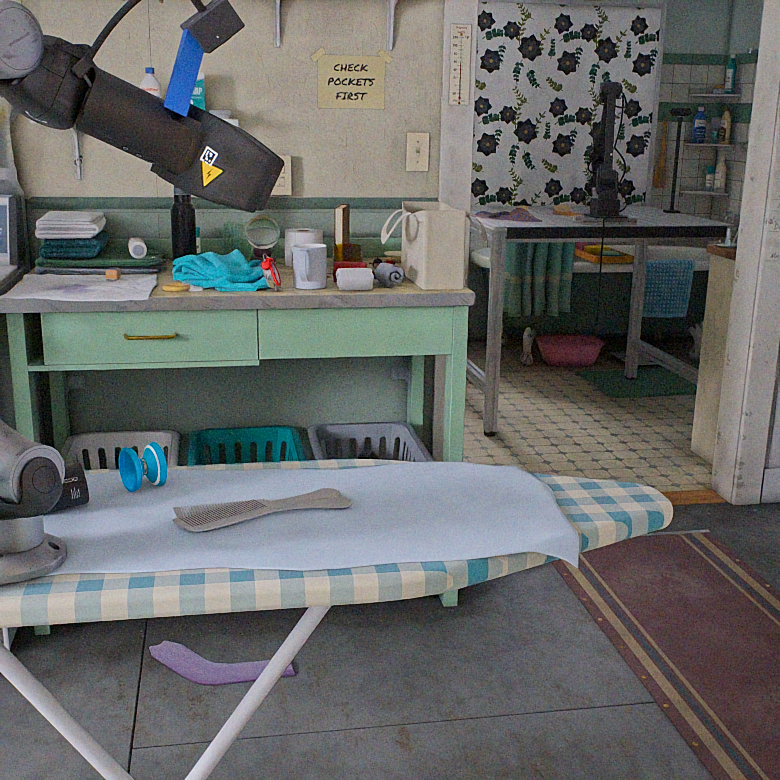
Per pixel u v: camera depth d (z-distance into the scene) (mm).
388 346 2584
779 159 3261
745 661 2556
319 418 3254
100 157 2922
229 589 1003
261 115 2967
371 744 2204
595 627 2721
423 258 2549
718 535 3331
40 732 2227
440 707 2344
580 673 2496
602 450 4153
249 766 2123
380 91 3005
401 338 2584
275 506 1184
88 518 1160
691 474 3892
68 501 1162
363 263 2634
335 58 2957
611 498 1250
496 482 1295
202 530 1114
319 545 1099
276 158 1015
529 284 5118
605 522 1178
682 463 4014
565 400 4868
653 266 5375
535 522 1170
